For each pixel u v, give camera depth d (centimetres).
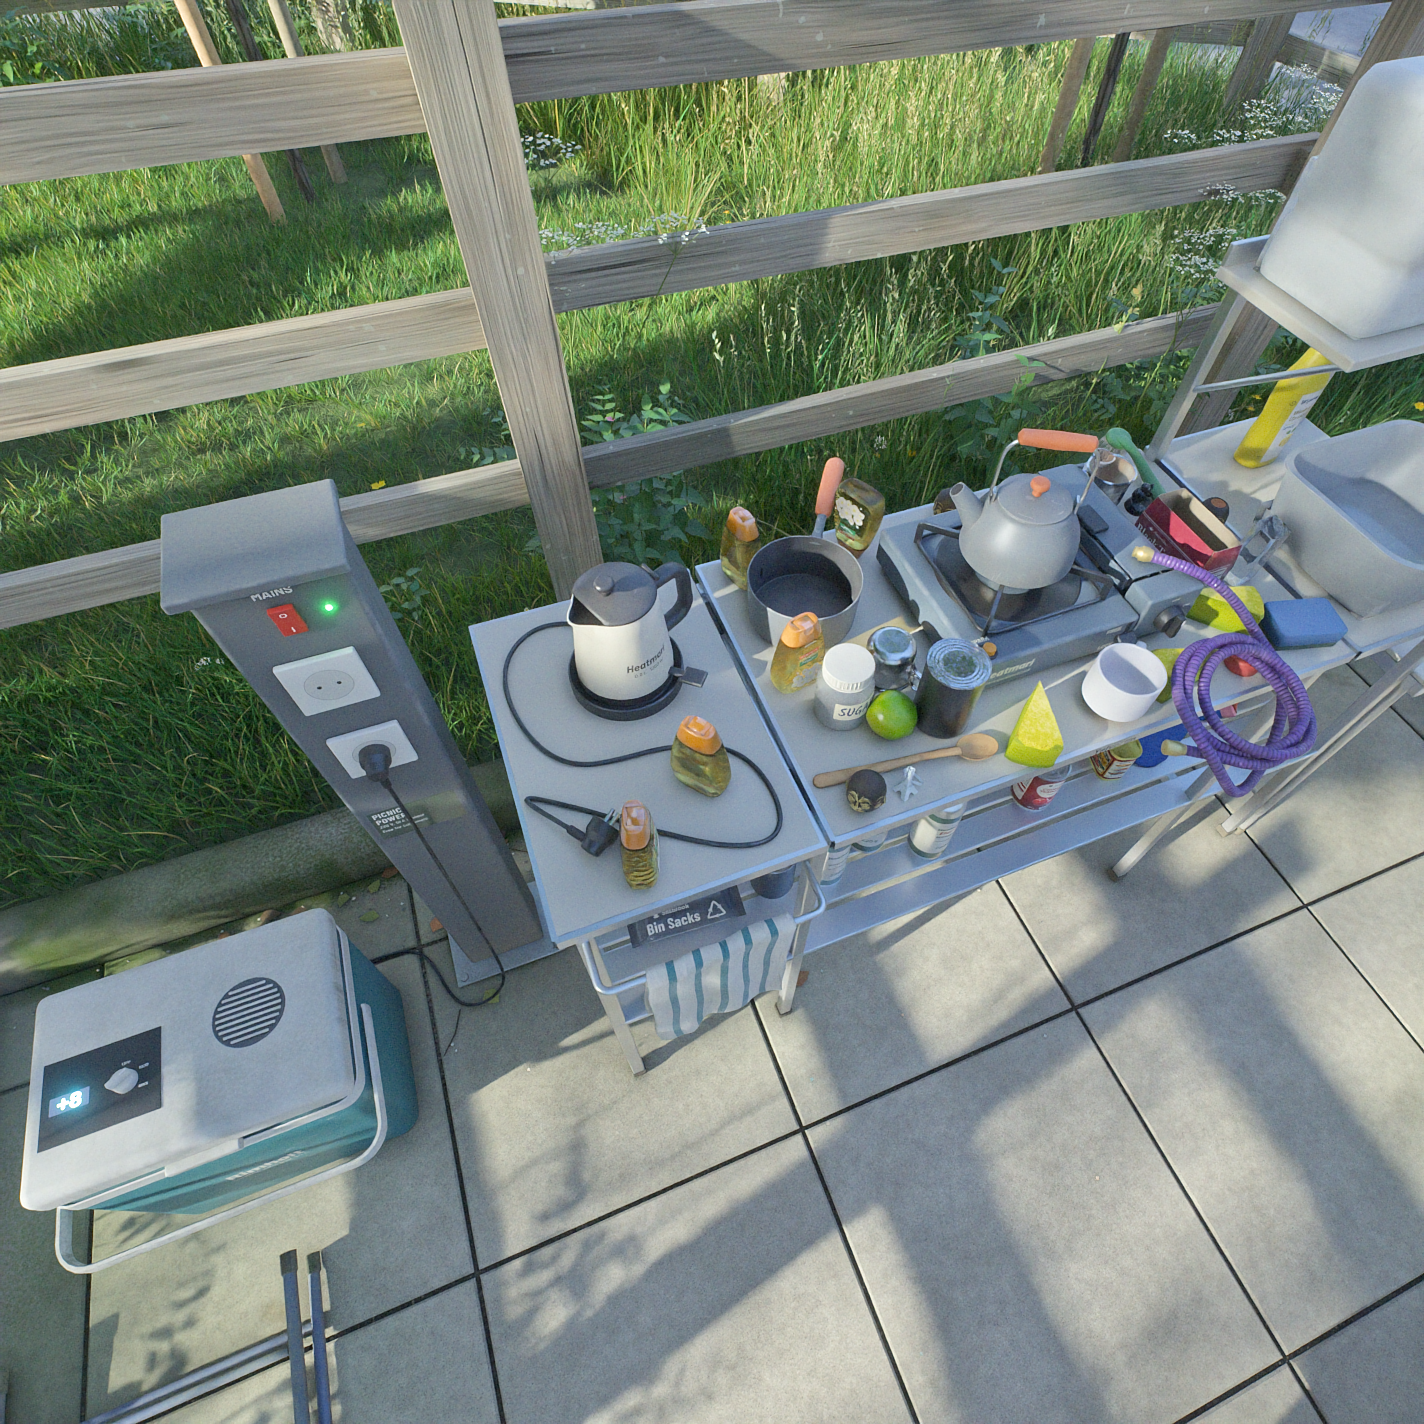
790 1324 133.6
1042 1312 135.1
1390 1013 163.9
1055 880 178.7
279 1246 138.1
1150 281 272.1
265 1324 132.1
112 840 162.4
